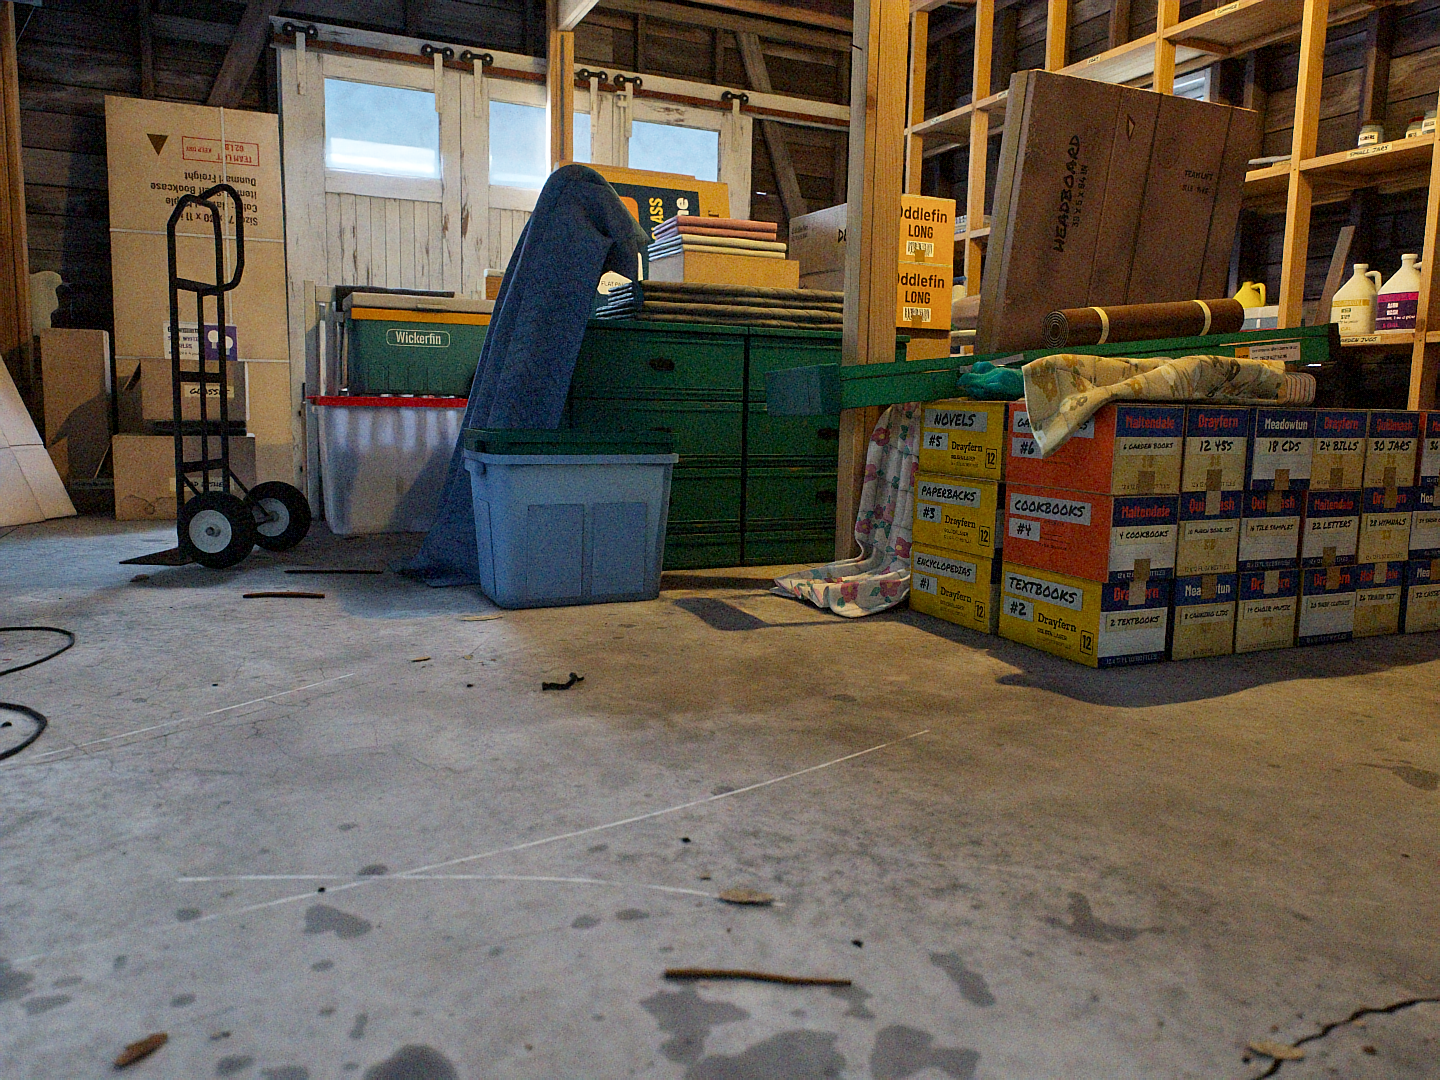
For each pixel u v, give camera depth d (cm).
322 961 108.6
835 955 112.0
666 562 357.8
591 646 248.0
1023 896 126.3
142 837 137.6
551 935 114.9
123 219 529.0
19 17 526.9
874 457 322.9
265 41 567.6
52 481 464.0
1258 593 254.9
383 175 592.7
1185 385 236.9
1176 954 113.7
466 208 613.6
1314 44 405.5
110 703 195.4
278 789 155.1
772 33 687.5
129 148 531.3
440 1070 91.6
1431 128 370.5
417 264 607.1
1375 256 439.4
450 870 130.0
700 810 150.6
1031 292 342.2
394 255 601.2
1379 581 275.7
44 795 151.0
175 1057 92.6
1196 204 361.4
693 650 246.2
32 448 462.7
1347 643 268.5
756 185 704.6
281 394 556.1
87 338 483.9
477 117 609.7
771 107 691.0
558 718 192.1
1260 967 111.4
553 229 328.3
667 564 357.9
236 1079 89.8
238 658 230.0
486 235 620.2
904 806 153.7
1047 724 194.8
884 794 158.3
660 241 419.6
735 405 362.0
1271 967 111.4
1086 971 109.9
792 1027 98.9
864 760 173.1
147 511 466.3
